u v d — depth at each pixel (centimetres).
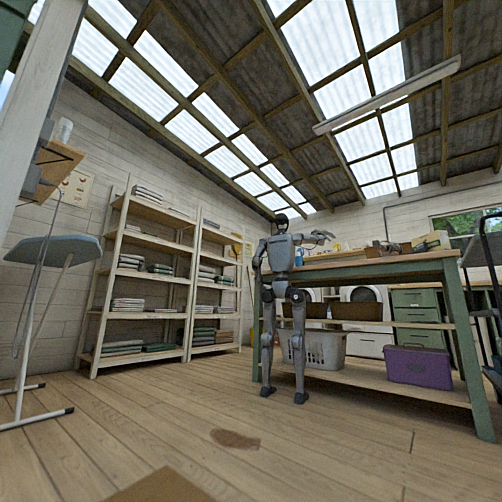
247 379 189.2
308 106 230.3
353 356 309.7
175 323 291.3
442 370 131.3
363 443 99.0
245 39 193.3
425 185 349.1
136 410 125.2
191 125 281.1
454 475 80.4
